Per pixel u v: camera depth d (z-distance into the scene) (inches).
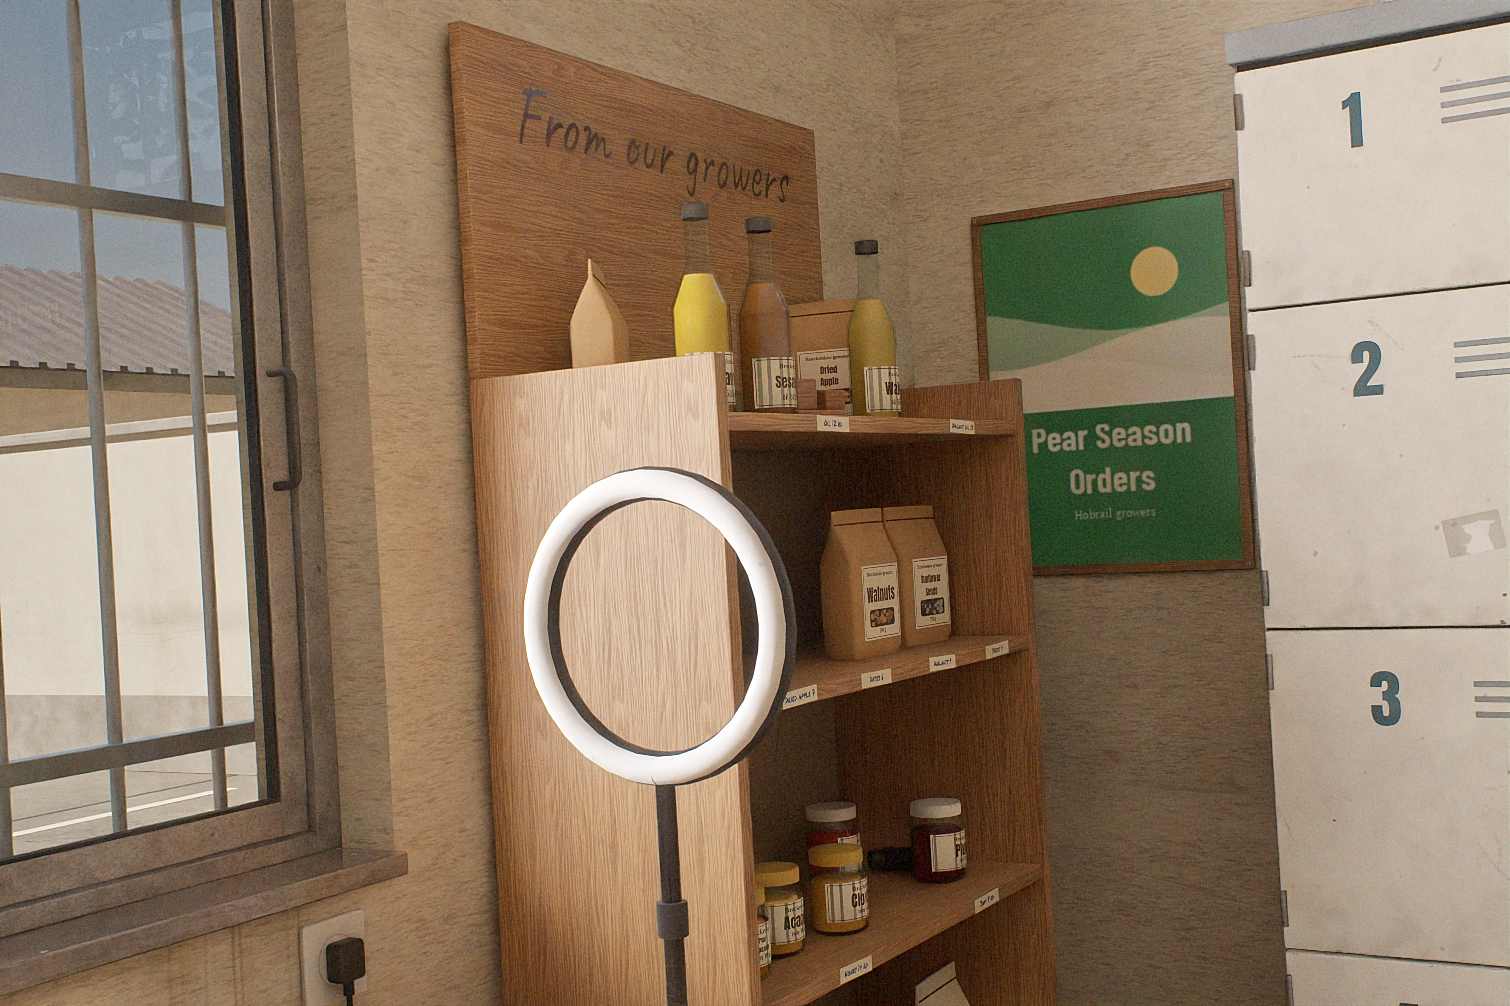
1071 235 111.29
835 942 82.78
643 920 74.15
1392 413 84.25
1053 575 112.87
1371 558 84.94
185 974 64.48
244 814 71.46
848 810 95.05
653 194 90.09
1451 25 83.01
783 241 101.05
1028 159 112.97
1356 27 84.65
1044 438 112.61
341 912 71.15
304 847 73.58
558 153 83.51
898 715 102.04
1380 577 84.75
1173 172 108.11
